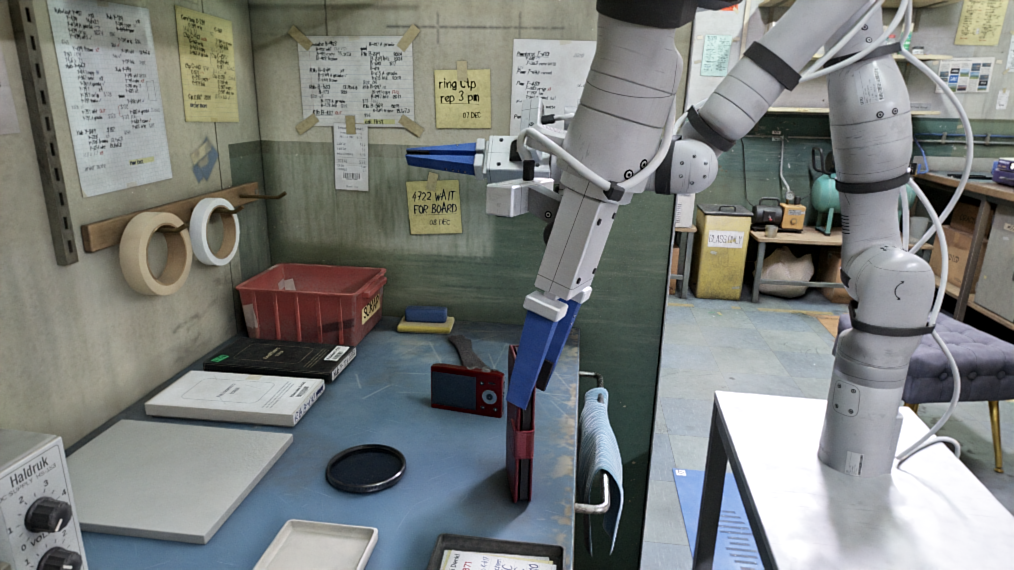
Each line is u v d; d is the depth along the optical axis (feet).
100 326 2.438
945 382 6.574
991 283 10.752
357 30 3.316
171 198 2.817
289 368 2.846
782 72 2.576
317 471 2.192
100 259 2.419
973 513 2.776
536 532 1.911
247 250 3.489
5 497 1.236
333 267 3.629
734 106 2.638
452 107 3.362
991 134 12.792
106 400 2.492
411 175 3.500
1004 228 10.500
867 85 2.613
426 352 3.213
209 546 1.822
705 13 12.818
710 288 12.781
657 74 1.522
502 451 2.339
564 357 3.189
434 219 3.550
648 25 1.458
